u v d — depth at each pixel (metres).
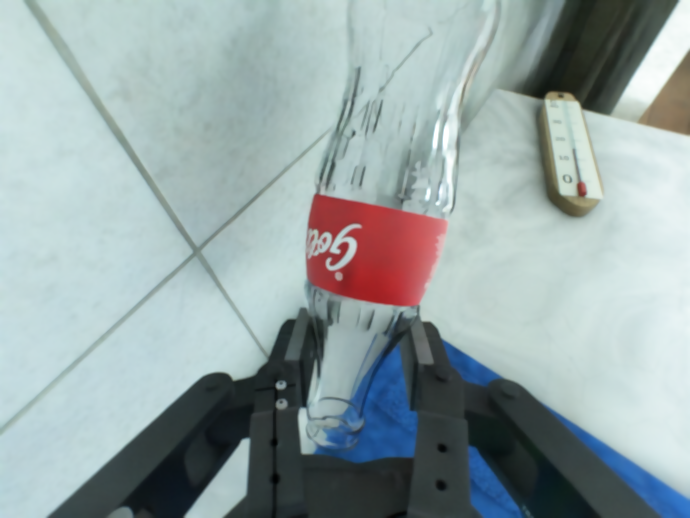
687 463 0.188
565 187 0.292
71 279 0.108
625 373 0.217
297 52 0.148
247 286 0.191
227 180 0.145
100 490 0.077
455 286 0.259
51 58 0.082
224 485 0.194
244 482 0.194
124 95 0.098
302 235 0.218
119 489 0.077
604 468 0.081
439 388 0.104
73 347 0.118
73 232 0.102
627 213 0.291
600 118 0.367
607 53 1.128
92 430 0.141
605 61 1.084
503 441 0.103
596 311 0.242
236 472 0.197
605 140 0.346
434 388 0.105
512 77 0.603
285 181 0.179
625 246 0.272
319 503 0.075
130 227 0.117
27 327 0.103
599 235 0.279
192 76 0.113
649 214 0.289
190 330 0.166
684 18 0.425
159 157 0.115
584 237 0.279
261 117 0.146
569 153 0.317
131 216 0.116
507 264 0.268
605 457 0.188
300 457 0.079
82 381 0.127
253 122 0.144
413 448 0.196
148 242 0.126
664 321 0.235
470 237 0.285
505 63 0.507
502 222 0.292
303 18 0.142
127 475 0.080
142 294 0.133
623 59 0.739
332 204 0.113
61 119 0.088
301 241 0.221
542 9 0.570
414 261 0.112
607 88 0.790
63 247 0.102
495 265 0.268
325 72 0.169
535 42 0.651
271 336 0.242
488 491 0.182
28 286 0.098
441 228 0.117
